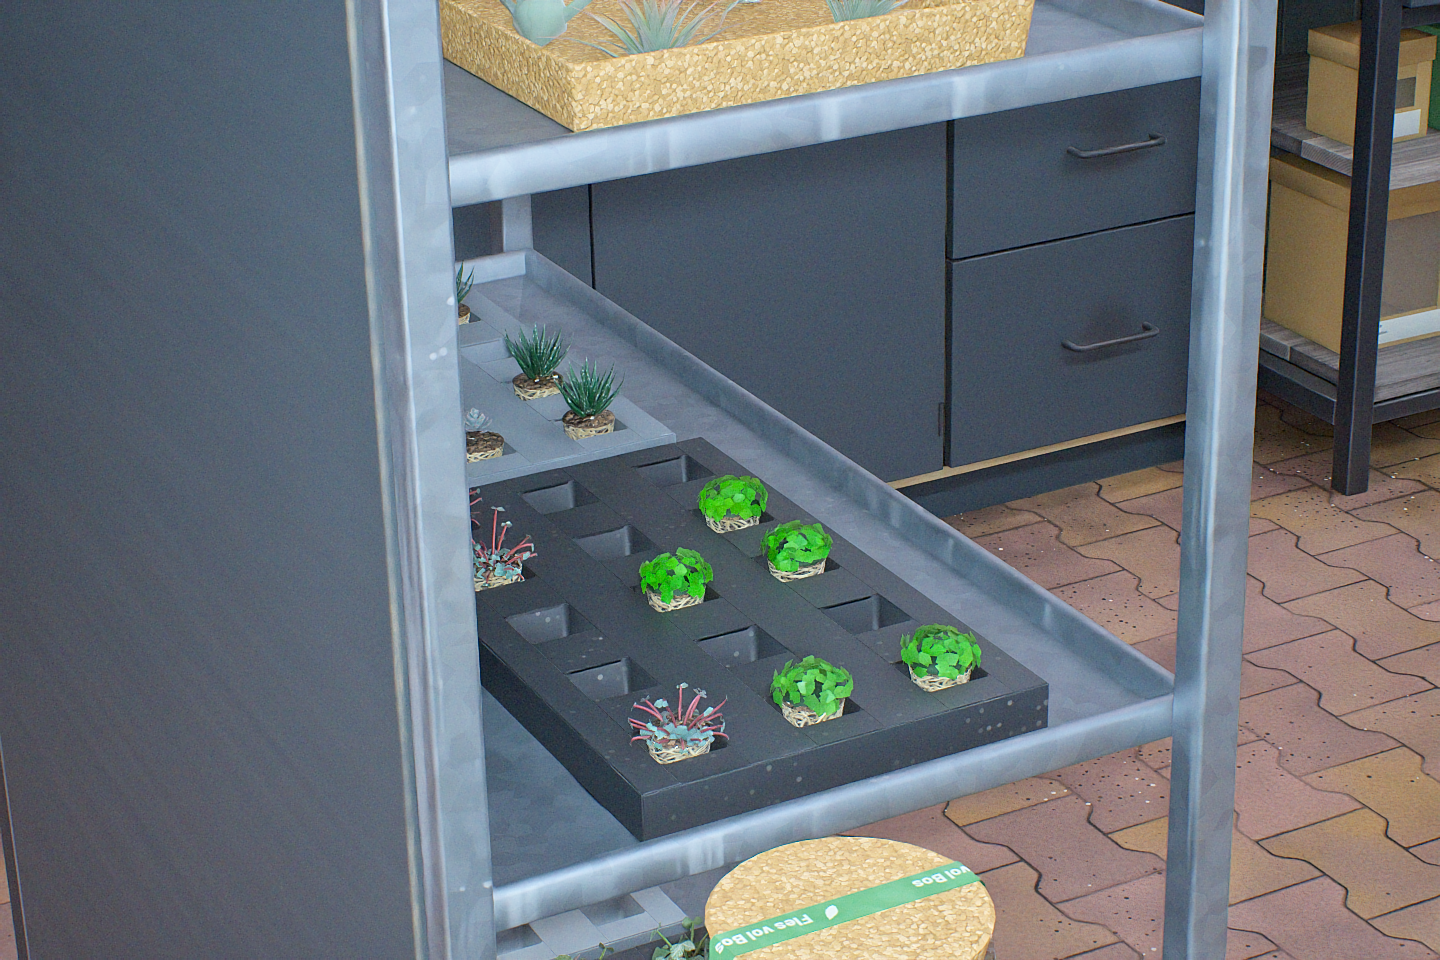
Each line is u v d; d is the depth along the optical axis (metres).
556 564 1.690
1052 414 4.248
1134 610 4.011
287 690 1.479
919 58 1.397
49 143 1.686
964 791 1.499
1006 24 1.413
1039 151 4.076
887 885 1.211
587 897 1.409
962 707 1.519
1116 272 4.213
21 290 1.826
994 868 3.395
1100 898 3.330
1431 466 4.444
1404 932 3.249
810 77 1.373
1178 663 1.530
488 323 2.063
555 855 1.450
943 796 1.494
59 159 1.673
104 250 1.624
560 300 2.196
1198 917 1.572
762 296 3.944
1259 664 3.854
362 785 1.397
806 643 1.589
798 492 1.855
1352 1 4.846
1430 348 4.441
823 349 4.020
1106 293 4.218
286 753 1.504
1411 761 3.605
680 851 1.426
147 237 1.540
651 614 1.626
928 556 1.762
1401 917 3.278
